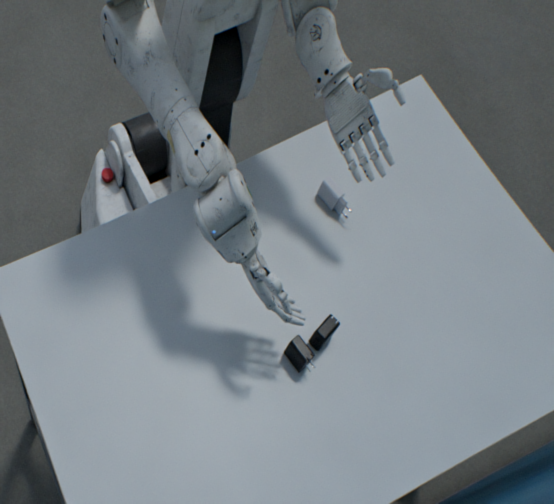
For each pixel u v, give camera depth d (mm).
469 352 1212
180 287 1218
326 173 1352
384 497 1091
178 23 1145
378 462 1114
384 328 1219
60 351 1143
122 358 1148
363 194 1337
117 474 1064
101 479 1058
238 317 1203
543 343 1231
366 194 1338
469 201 1347
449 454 1131
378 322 1223
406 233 1307
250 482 1079
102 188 1746
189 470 1078
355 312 1228
